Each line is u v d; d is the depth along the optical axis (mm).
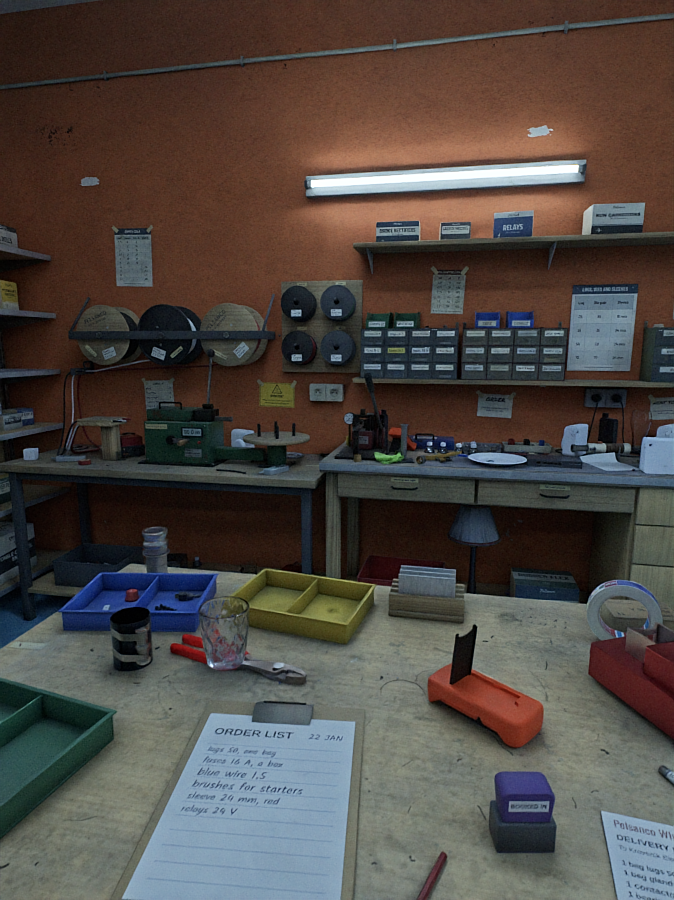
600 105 2412
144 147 2853
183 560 2911
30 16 2854
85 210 2978
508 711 741
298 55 2607
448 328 2544
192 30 2704
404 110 2574
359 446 2559
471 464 2281
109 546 3043
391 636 1009
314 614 1082
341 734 745
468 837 595
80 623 1023
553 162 2454
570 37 2391
